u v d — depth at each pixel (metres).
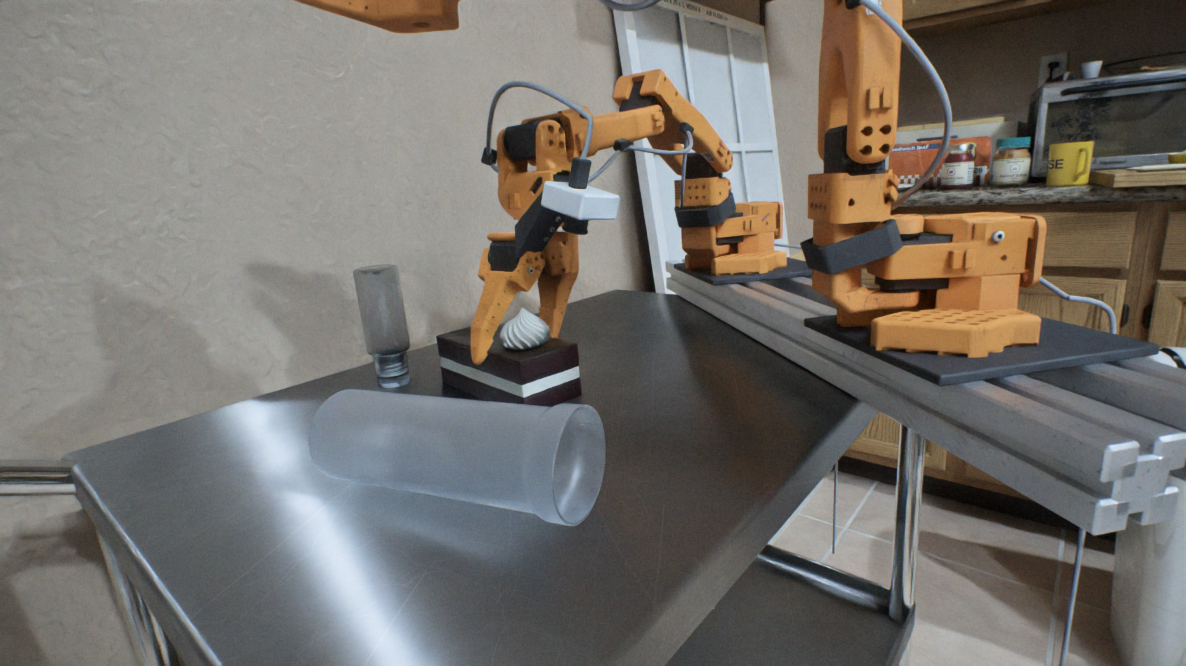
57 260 0.436
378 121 0.616
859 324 0.389
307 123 0.562
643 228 0.999
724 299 0.604
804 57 1.436
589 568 0.240
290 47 0.543
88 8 0.435
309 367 0.588
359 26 0.590
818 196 0.351
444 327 0.708
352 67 0.589
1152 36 1.616
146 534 0.289
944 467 1.638
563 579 0.234
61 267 0.438
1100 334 0.340
